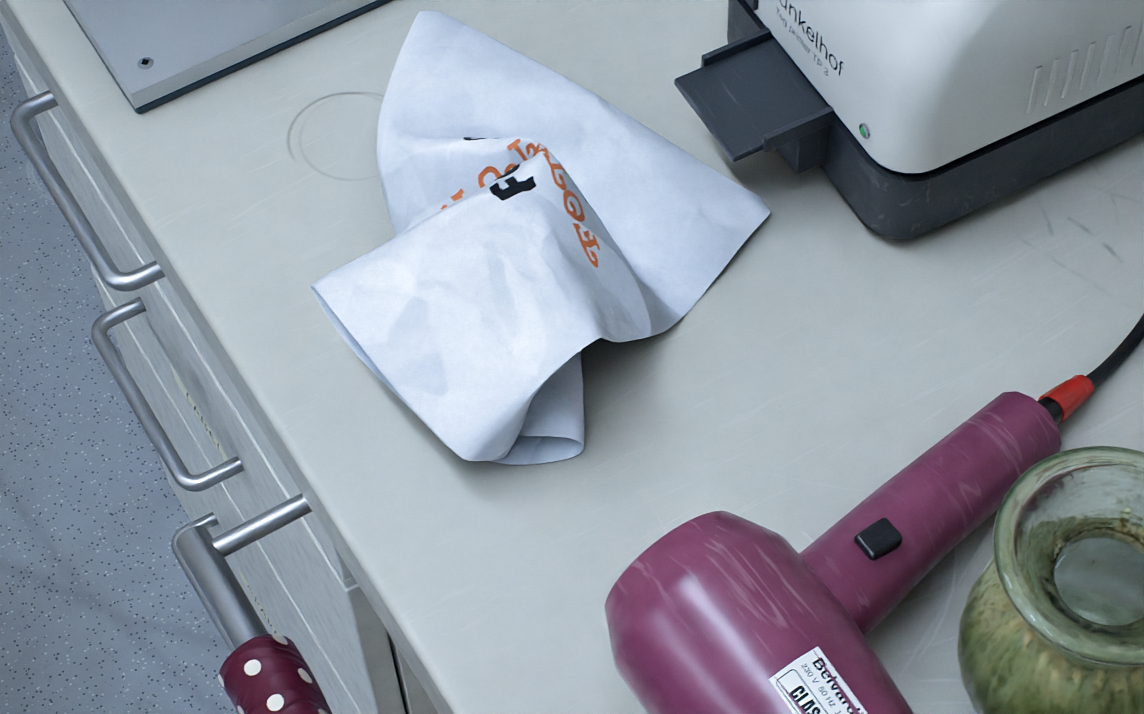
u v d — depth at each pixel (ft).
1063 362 3.020
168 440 4.266
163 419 5.213
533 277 2.817
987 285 3.098
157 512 6.370
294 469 3.015
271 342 3.075
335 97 3.332
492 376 2.801
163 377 4.776
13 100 7.294
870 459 2.939
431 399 2.822
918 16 2.824
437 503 2.918
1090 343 3.037
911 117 2.887
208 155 3.273
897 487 2.731
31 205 7.036
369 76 3.354
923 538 2.691
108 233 4.439
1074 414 2.971
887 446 2.950
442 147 3.028
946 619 2.800
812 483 2.920
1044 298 3.083
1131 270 3.106
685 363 3.036
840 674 2.488
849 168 3.084
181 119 3.315
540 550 2.873
